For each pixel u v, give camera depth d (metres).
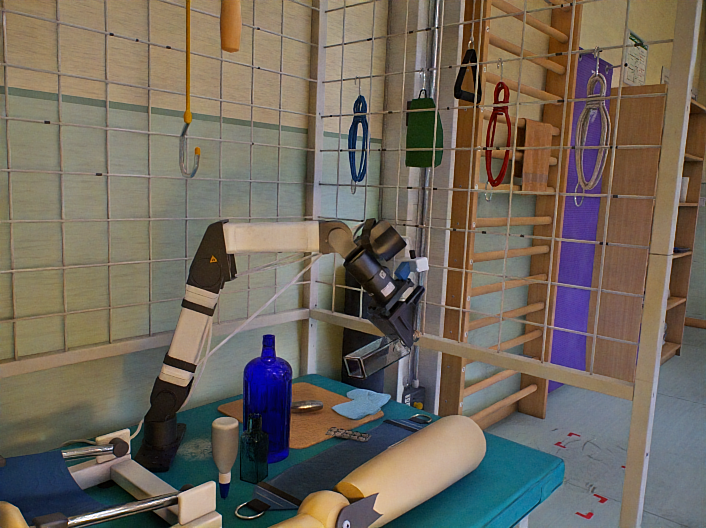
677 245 4.326
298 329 1.836
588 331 3.643
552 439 2.784
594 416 3.098
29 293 1.228
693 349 4.580
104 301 1.352
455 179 2.274
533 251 2.796
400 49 1.943
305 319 1.825
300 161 1.756
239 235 1.092
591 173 3.262
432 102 1.494
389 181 2.014
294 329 1.823
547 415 3.084
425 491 0.952
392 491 0.895
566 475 2.432
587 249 3.367
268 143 1.656
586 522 2.088
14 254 1.197
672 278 4.365
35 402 1.264
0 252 1.177
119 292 1.377
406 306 1.120
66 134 1.244
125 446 1.004
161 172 1.420
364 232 1.112
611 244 1.217
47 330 1.264
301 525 0.785
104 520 0.758
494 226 2.490
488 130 1.395
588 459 2.588
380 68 1.978
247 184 1.619
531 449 1.237
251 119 1.566
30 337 1.240
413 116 1.533
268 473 1.088
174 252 1.473
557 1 2.668
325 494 0.837
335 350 1.981
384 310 1.121
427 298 2.246
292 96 1.702
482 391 2.825
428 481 0.957
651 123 3.319
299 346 1.849
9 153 1.140
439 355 2.239
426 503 1.007
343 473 1.096
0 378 1.206
